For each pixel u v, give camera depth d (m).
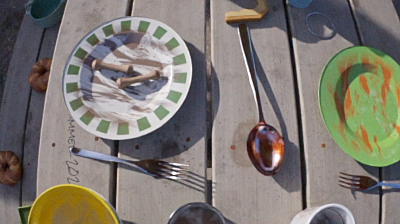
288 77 0.529
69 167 0.482
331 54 0.543
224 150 0.492
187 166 0.466
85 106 0.496
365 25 0.566
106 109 0.506
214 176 0.480
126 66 0.511
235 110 0.511
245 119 0.507
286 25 0.596
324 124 0.504
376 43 0.553
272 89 0.522
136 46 0.541
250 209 0.464
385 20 0.573
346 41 0.552
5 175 0.734
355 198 0.466
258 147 0.490
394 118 0.502
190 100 0.516
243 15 0.551
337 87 0.511
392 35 0.562
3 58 1.381
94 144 0.494
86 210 0.434
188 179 0.478
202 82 0.526
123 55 0.536
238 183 0.476
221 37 0.551
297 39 0.551
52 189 0.389
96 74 0.525
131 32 0.537
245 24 0.557
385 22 0.571
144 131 0.480
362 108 0.508
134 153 0.490
